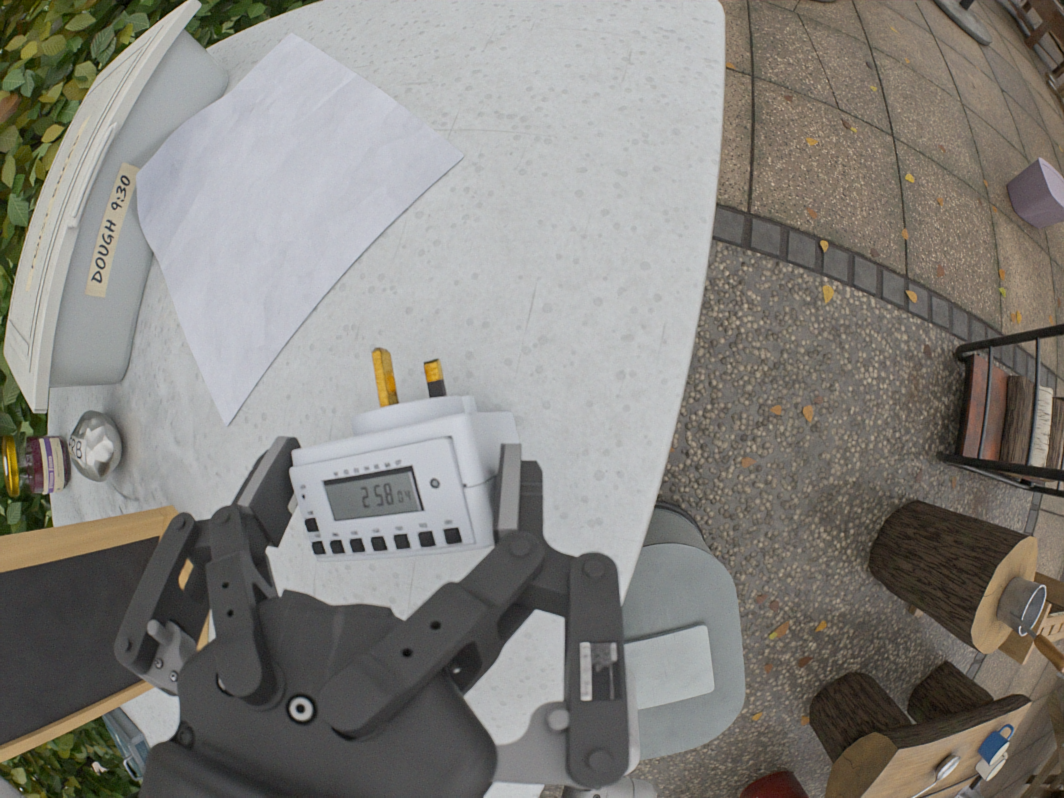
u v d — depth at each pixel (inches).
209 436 8.99
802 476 33.32
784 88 33.52
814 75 32.80
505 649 7.67
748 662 33.35
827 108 32.65
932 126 29.56
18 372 6.12
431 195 8.10
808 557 32.90
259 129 9.10
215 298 9.00
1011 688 22.70
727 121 34.73
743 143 34.48
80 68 7.10
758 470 34.05
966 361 28.85
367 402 8.20
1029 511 26.29
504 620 4.21
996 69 23.72
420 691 2.89
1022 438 22.39
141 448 9.66
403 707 2.75
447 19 8.28
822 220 33.16
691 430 35.11
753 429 34.23
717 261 34.96
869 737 19.38
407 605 8.00
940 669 27.38
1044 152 22.66
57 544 4.37
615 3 7.58
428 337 8.02
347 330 8.31
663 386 7.34
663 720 23.28
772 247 34.11
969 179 28.67
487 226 7.89
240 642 2.68
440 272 8.02
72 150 5.97
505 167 7.87
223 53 10.10
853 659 31.14
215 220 9.19
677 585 23.59
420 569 7.96
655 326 7.38
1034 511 25.89
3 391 10.49
